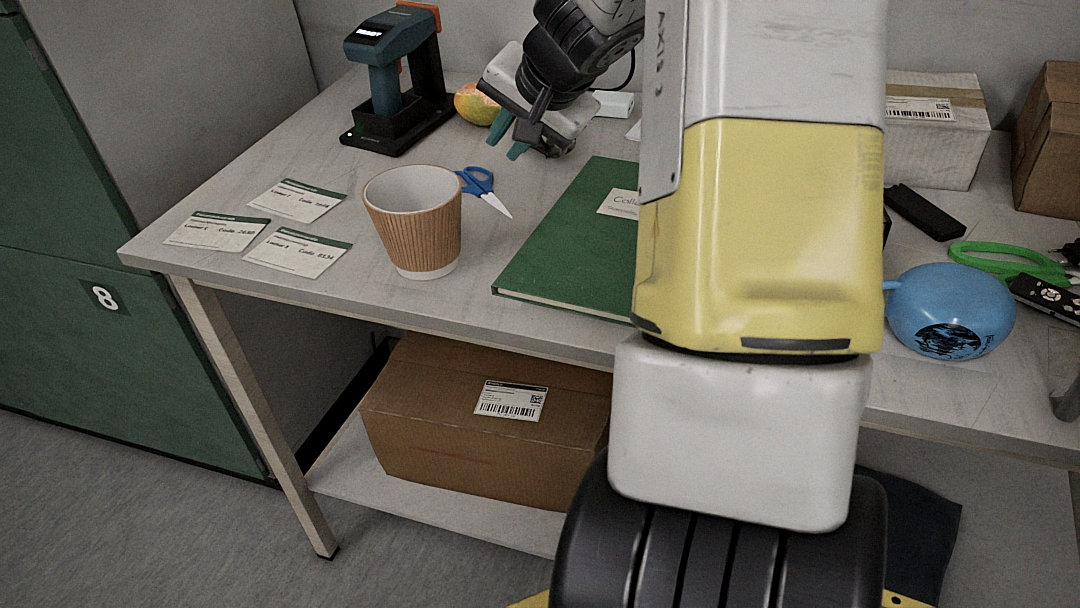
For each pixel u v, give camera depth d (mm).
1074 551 1228
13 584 1536
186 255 951
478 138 1137
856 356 304
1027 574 1203
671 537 303
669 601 293
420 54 1146
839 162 289
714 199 283
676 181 293
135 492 1690
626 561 303
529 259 888
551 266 877
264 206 1024
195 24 1136
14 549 1596
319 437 1723
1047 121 885
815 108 288
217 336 1090
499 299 862
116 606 1491
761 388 281
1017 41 1016
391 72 1087
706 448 292
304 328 1560
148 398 1466
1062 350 764
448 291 876
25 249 1235
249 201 1037
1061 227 913
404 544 1563
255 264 931
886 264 876
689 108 289
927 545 1195
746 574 288
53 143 1022
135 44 1049
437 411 1243
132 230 1114
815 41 288
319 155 1121
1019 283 810
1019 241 897
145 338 1307
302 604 1476
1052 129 860
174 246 967
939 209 927
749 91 284
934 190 982
